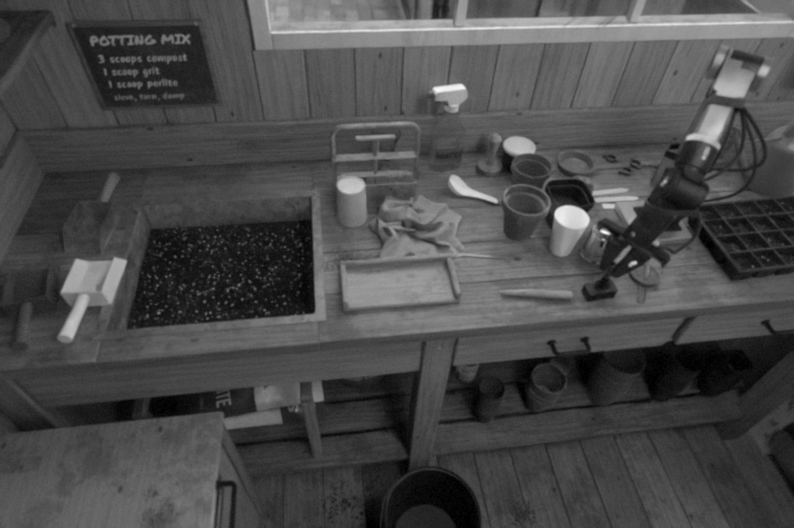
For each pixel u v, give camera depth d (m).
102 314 1.071
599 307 1.136
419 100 1.367
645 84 1.423
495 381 1.634
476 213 1.320
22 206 1.240
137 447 1.058
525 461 1.818
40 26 1.040
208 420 1.102
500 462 1.812
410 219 1.225
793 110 1.529
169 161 1.377
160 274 1.241
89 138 1.297
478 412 1.667
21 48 0.976
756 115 1.524
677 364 1.632
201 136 1.334
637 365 1.655
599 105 1.454
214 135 1.337
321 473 1.763
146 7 1.113
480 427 1.713
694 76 1.424
